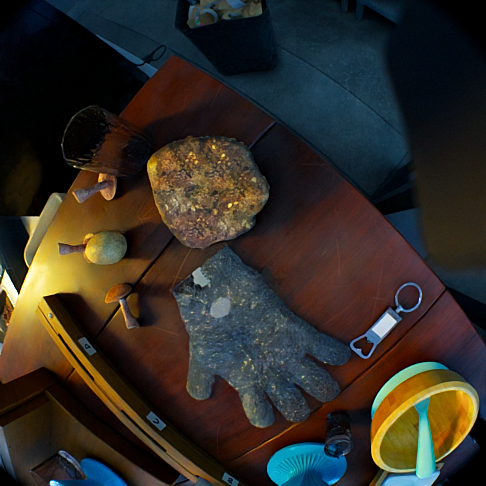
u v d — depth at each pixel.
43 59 0.344
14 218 0.833
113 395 0.326
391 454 0.225
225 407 0.323
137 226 0.341
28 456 0.325
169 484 0.317
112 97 0.564
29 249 0.639
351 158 1.245
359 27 1.164
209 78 0.310
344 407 0.285
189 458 0.306
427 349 0.257
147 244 0.339
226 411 0.323
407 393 0.213
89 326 0.372
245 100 0.301
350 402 0.283
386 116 1.181
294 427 0.301
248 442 0.318
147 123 0.333
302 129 1.298
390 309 0.265
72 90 0.459
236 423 0.320
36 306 0.408
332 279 0.286
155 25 1.488
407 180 1.047
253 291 0.308
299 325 0.289
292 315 0.295
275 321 0.292
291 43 1.278
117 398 0.325
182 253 0.327
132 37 1.537
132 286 0.348
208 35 0.965
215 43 1.034
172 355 0.338
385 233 0.269
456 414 0.212
